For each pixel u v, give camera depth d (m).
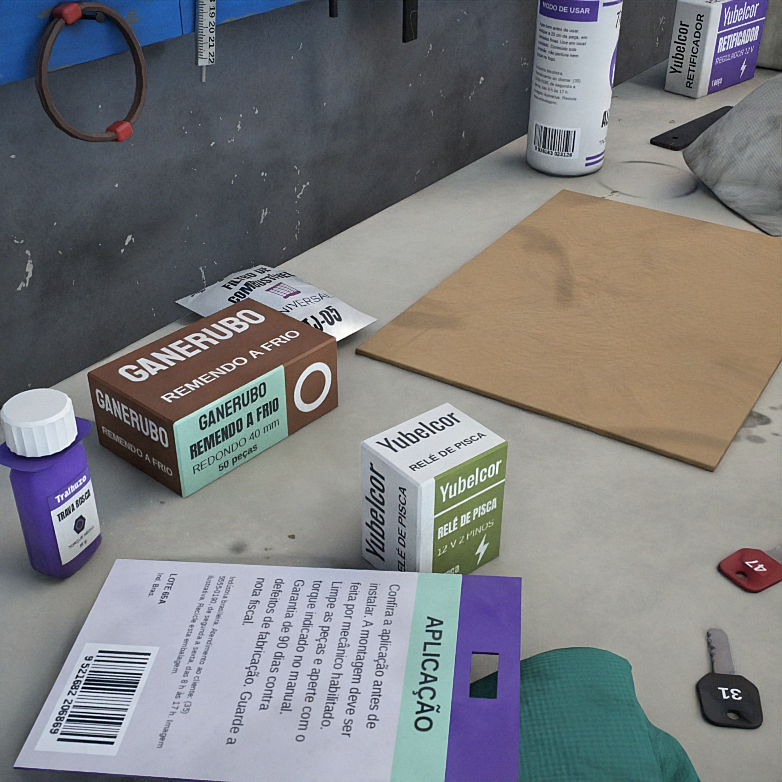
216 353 0.542
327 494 0.517
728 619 0.447
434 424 0.454
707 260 0.734
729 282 0.705
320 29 0.905
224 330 0.563
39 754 0.359
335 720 0.366
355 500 0.513
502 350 0.628
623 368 0.611
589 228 0.778
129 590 0.426
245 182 0.890
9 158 0.694
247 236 0.915
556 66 0.827
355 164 1.010
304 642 0.398
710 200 0.835
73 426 0.435
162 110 0.789
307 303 0.632
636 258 0.735
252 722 0.367
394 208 0.817
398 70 1.017
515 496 0.517
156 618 0.412
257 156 0.892
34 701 0.408
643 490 0.522
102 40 0.656
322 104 0.940
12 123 0.688
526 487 0.523
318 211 0.986
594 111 0.845
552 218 0.793
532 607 0.453
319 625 0.405
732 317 0.664
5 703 0.407
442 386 0.601
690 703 0.409
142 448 0.519
